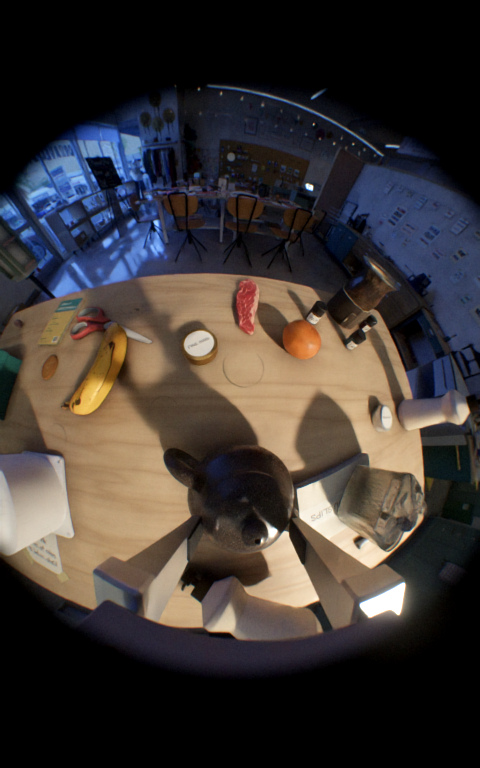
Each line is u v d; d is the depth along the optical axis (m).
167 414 0.166
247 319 0.216
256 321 0.229
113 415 0.153
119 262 1.456
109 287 0.222
